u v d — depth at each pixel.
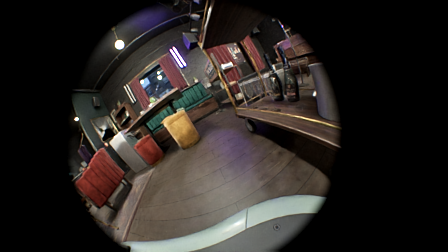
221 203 0.279
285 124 0.221
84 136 1.699
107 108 1.826
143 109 2.195
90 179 0.277
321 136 0.084
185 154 0.881
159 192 0.512
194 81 2.160
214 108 1.964
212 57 1.097
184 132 0.905
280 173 0.233
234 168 0.415
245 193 0.265
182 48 1.679
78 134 1.326
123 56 1.208
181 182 0.523
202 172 0.519
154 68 1.834
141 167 1.210
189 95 2.201
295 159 0.221
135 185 0.782
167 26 1.109
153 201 0.440
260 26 1.026
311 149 0.179
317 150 0.150
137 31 0.755
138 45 1.237
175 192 0.456
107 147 1.336
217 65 1.165
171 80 1.966
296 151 0.240
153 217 0.306
